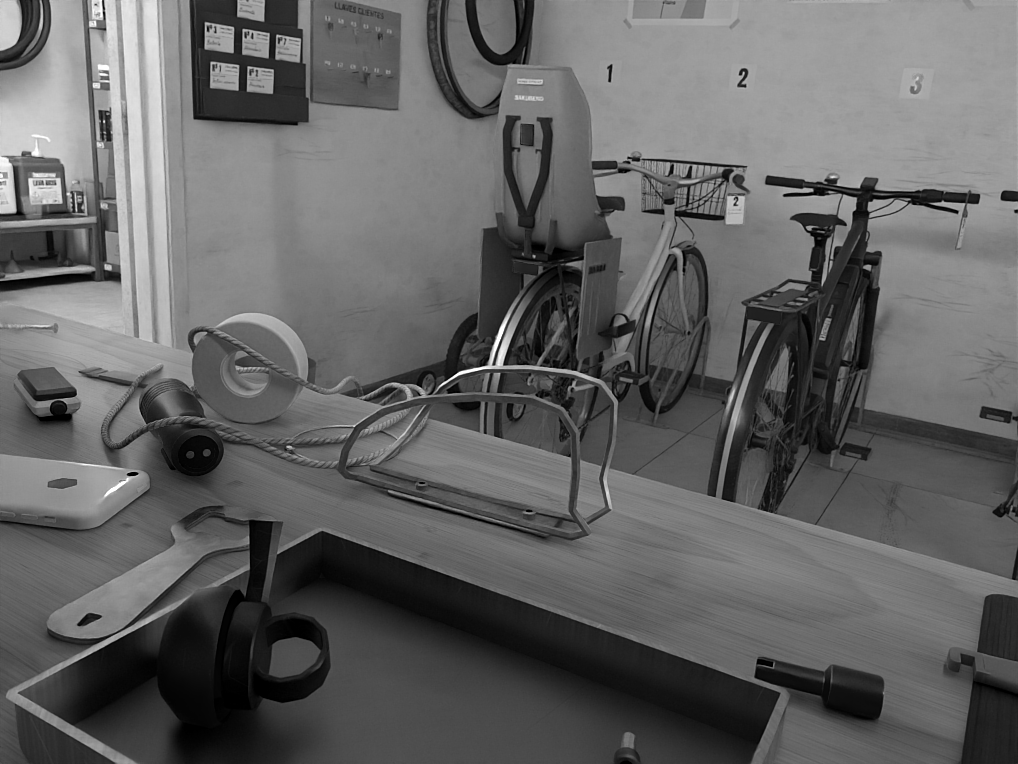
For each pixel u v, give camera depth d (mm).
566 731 288
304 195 2978
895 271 3487
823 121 3509
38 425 531
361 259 3303
